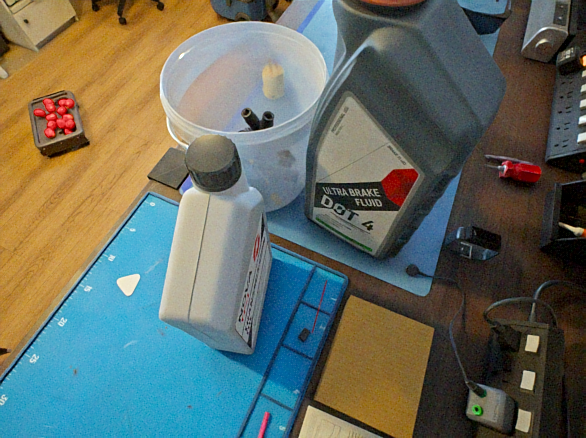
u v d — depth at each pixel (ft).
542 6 2.291
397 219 1.207
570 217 1.688
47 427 1.268
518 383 1.231
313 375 1.360
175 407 1.299
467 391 1.332
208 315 0.810
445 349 1.407
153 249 1.616
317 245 1.627
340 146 1.069
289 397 1.315
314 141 1.137
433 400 1.317
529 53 2.258
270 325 1.446
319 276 1.551
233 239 0.848
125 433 1.259
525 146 1.929
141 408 1.298
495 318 1.432
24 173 6.639
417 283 1.536
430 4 0.746
